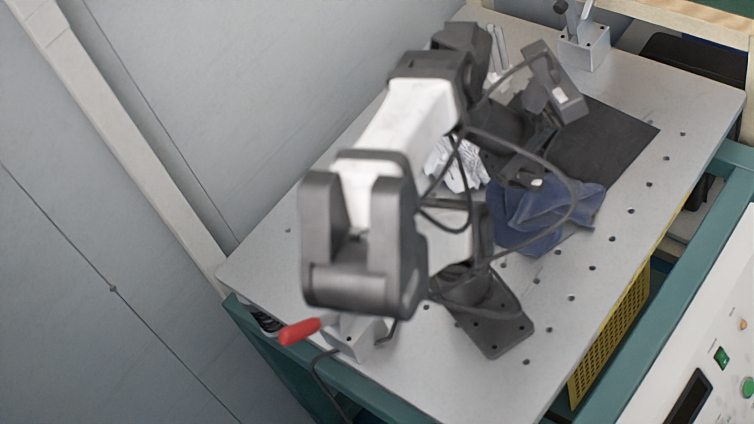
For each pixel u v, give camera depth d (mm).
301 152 1350
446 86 776
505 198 1065
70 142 996
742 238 1100
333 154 1227
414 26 1449
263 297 1099
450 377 956
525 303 990
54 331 1089
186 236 1181
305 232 680
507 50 1267
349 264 678
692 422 1011
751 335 1080
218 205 1248
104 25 968
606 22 2062
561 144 1123
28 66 909
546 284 998
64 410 1156
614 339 1492
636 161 1074
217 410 1442
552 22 1837
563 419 1274
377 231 654
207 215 1238
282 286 1102
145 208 1136
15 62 894
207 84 1136
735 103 1088
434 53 823
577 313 963
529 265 1021
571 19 1132
